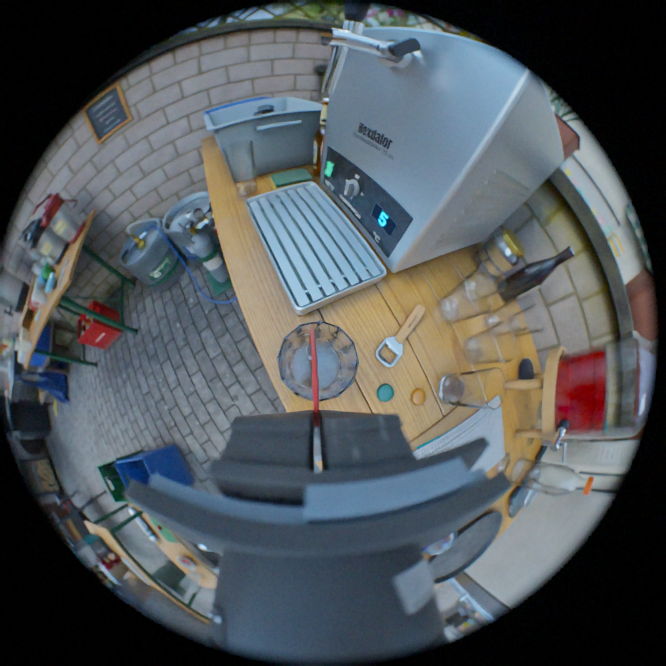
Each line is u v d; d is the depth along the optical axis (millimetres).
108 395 806
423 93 65
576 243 133
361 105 133
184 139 479
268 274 316
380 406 278
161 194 709
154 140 355
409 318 310
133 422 808
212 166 409
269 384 998
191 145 545
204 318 1050
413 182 172
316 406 130
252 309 298
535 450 266
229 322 1060
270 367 279
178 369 955
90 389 766
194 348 999
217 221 341
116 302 994
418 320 310
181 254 1053
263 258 324
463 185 125
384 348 302
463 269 370
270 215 325
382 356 292
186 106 285
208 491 777
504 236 271
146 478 620
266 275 315
